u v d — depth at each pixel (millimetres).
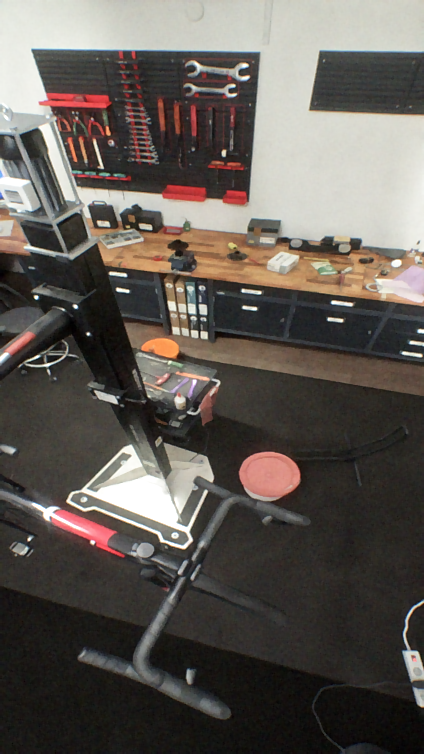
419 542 2221
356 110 2133
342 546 2219
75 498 2443
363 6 1801
